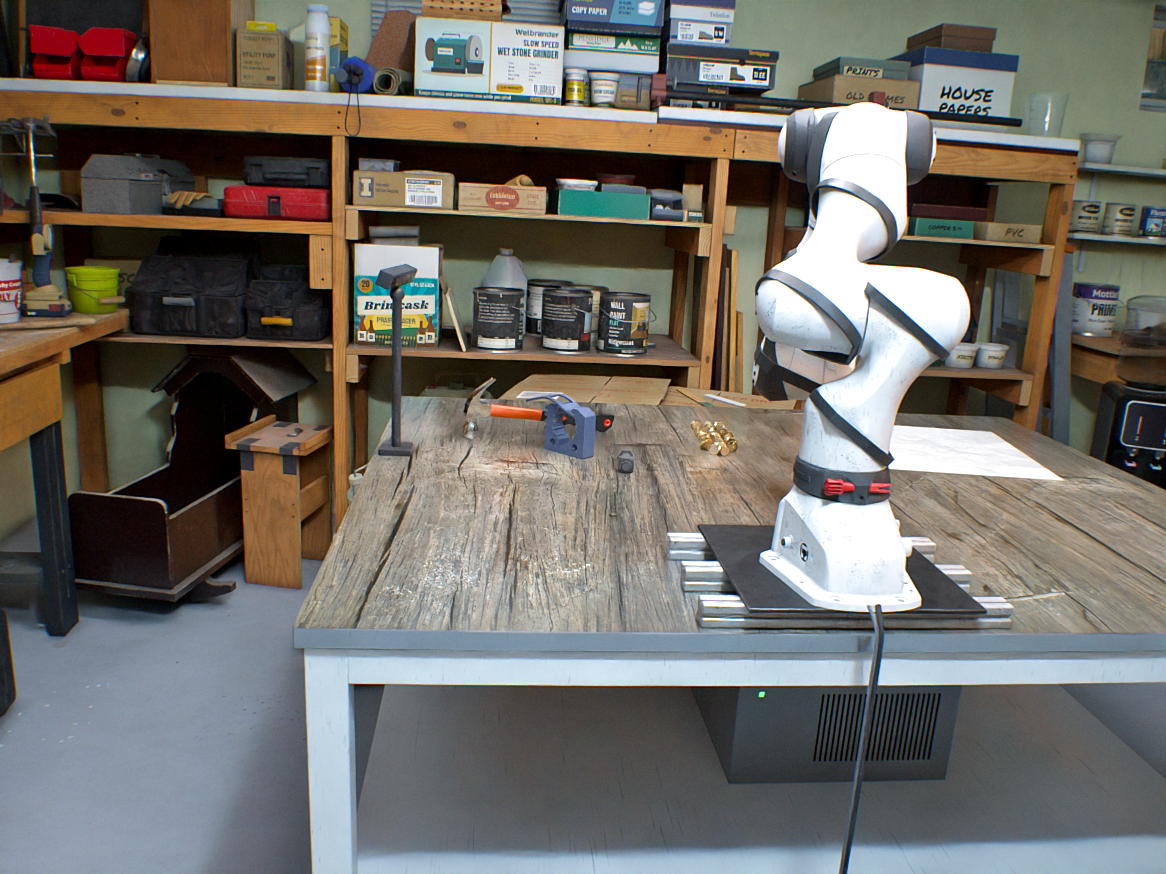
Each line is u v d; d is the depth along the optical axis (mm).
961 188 3585
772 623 1123
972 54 3079
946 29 3082
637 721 1902
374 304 2981
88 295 2752
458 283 3536
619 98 2962
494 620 1107
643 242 3564
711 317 3032
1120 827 1623
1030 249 3161
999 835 1592
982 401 3863
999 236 3080
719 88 2969
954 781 1745
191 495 3273
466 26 2763
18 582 2512
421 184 2852
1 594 2828
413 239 3035
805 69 3459
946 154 2971
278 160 2864
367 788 1636
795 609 1096
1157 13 3610
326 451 3144
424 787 1649
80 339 2570
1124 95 3596
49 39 2655
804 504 1184
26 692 2299
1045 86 3559
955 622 1146
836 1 3407
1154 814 1663
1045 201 3674
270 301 2952
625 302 3019
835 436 1153
